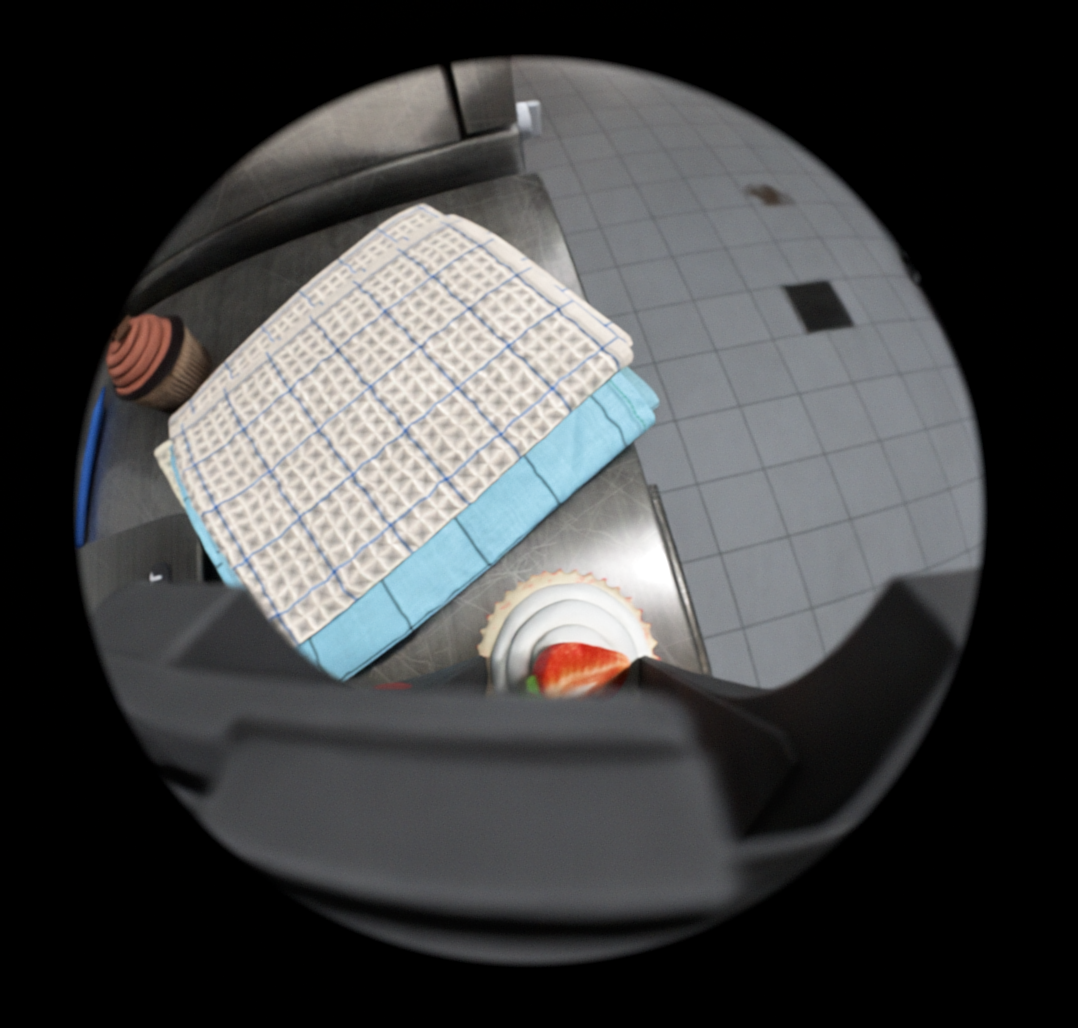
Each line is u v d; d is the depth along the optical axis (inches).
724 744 2.63
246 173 8.64
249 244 10.88
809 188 52.16
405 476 7.41
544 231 9.61
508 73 8.07
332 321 8.49
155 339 7.84
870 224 49.84
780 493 41.66
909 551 38.74
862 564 39.02
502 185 10.19
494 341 7.93
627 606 5.82
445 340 8.05
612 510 7.76
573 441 7.63
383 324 8.28
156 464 9.09
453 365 7.89
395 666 7.42
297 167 9.11
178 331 8.27
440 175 10.57
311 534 7.30
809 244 49.29
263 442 7.89
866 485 40.92
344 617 7.23
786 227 50.28
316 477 7.57
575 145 57.52
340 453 7.65
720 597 39.75
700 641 10.76
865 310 46.12
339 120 8.20
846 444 42.23
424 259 8.68
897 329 45.12
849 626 37.72
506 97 8.78
